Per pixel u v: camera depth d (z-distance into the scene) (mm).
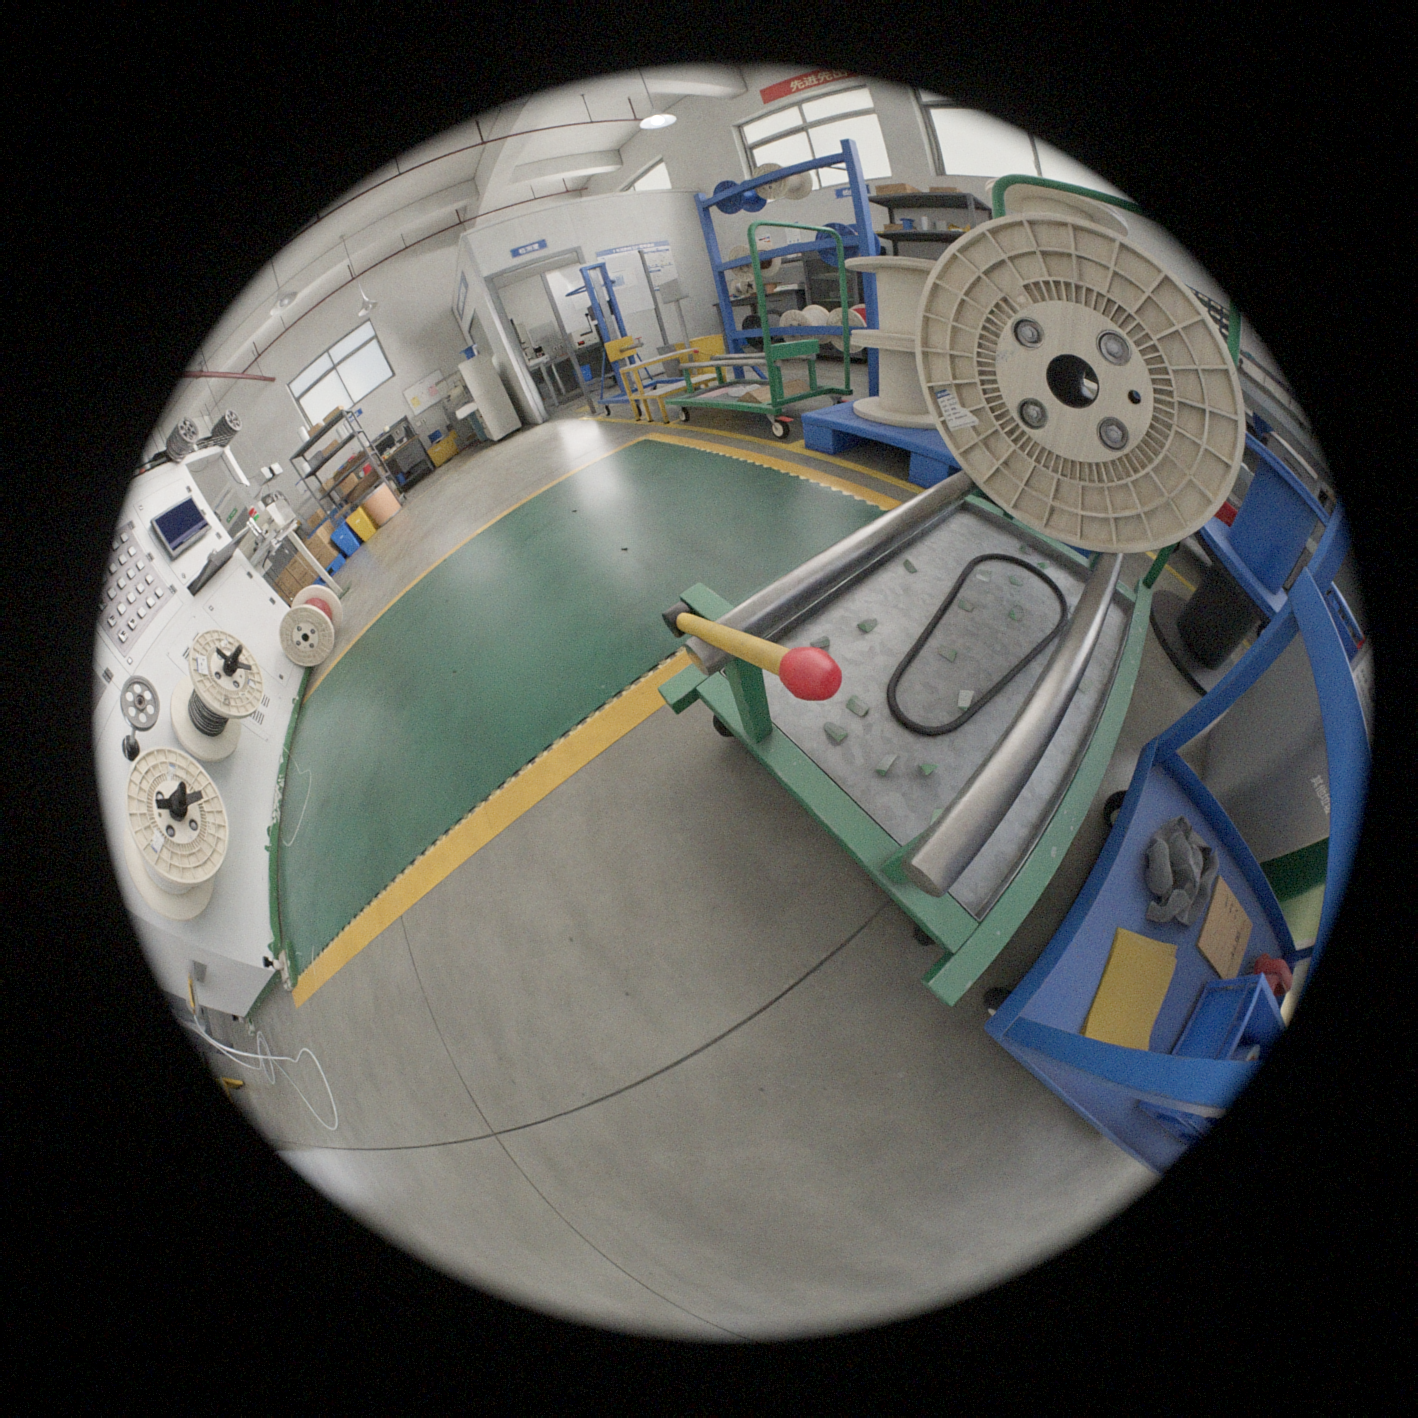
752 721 386
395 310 2016
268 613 1011
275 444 1900
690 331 3349
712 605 306
